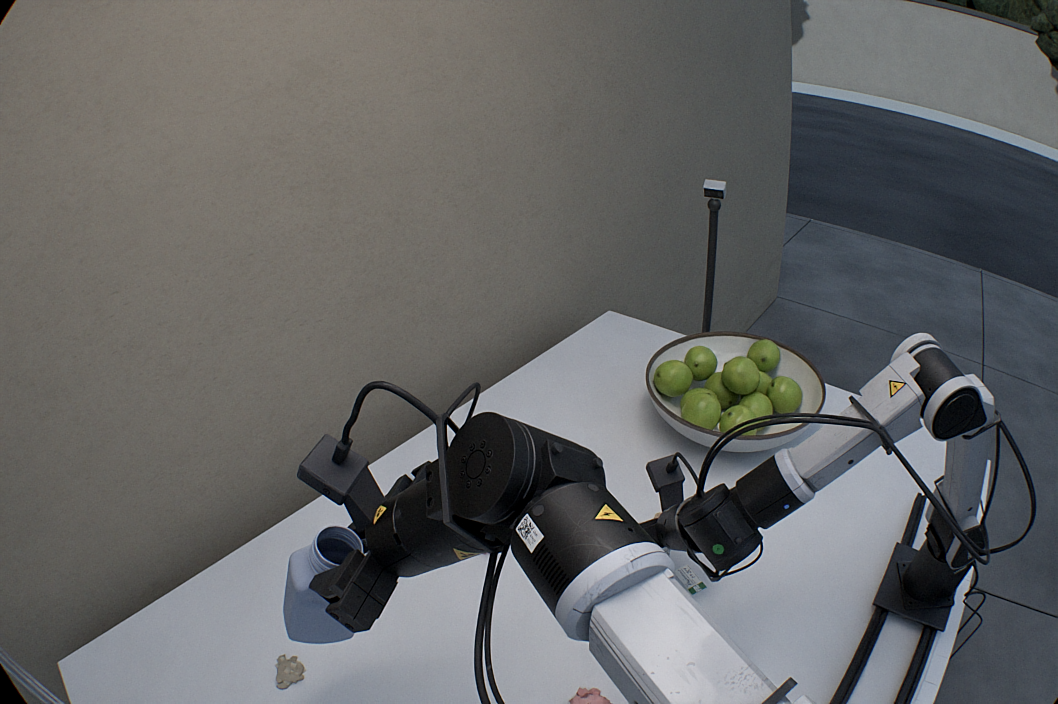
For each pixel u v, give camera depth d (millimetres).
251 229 763
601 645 209
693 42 1554
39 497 551
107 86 503
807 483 465
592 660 626
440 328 1137
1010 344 2352
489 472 275
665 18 1403
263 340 836
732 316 2453
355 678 602
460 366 1215
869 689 511
